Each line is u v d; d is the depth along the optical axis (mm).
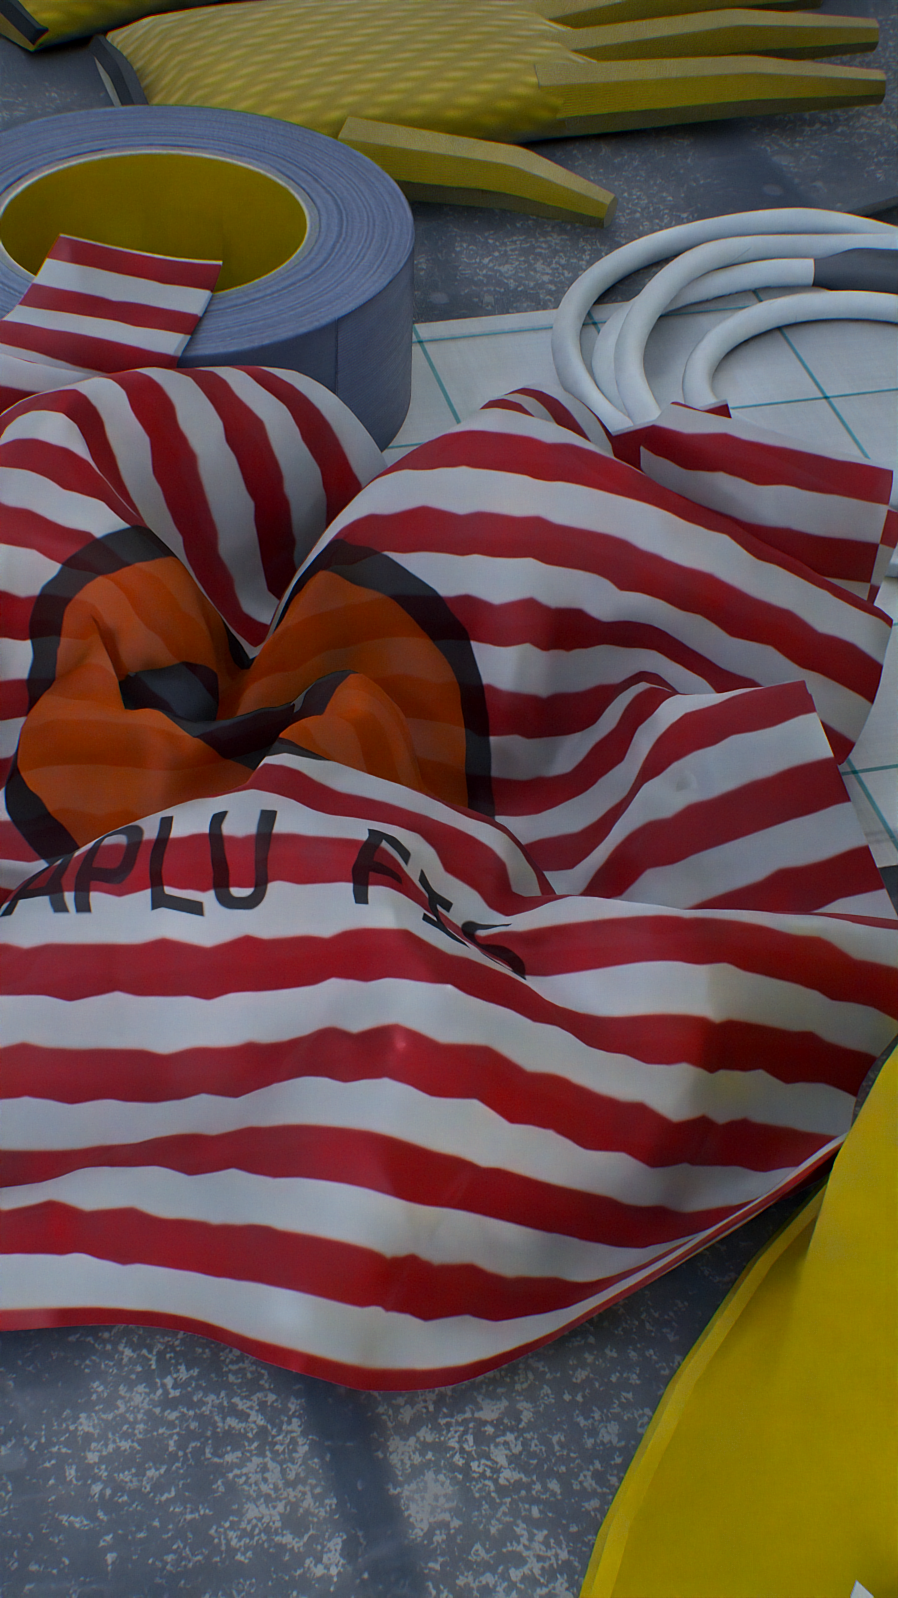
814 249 738
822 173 793
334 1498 431
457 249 749
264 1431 441
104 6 832
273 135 693
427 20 808
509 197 749
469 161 748
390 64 785
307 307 626
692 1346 458
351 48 792
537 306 727
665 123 799
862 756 581
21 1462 435
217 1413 443
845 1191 383
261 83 774
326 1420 443
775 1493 390
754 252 731
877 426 684
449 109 775
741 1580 393
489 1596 419
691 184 785
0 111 805
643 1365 454
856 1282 363
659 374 700
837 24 824
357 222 659
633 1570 409
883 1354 350
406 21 807
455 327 715
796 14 822
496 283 736
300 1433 441
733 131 812
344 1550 424
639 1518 416
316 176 676
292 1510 430
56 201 680
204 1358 452
